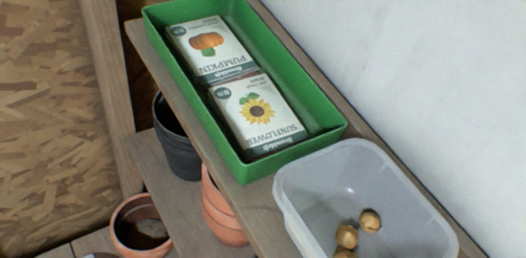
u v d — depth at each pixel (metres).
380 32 0.463
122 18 0.858
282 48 0.585
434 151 0.453
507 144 0.381
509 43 0.351
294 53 0.578
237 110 0.549
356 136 0.515
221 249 0.715
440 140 0.441
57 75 0.879
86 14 0.767
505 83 0.364
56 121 0.961
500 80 0.367
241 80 0.582
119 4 0.834
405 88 0.458
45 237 1.243
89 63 0.895
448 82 0.410
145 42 0.626
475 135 0.405
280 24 0.627
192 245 0.713
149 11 0.603
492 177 0.404
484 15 0.361
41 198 1.117
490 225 0.425
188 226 0.732
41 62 0.841
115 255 1.083
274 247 0.459
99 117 1.015
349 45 0.512
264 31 0.611
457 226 0.446
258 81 0.585
